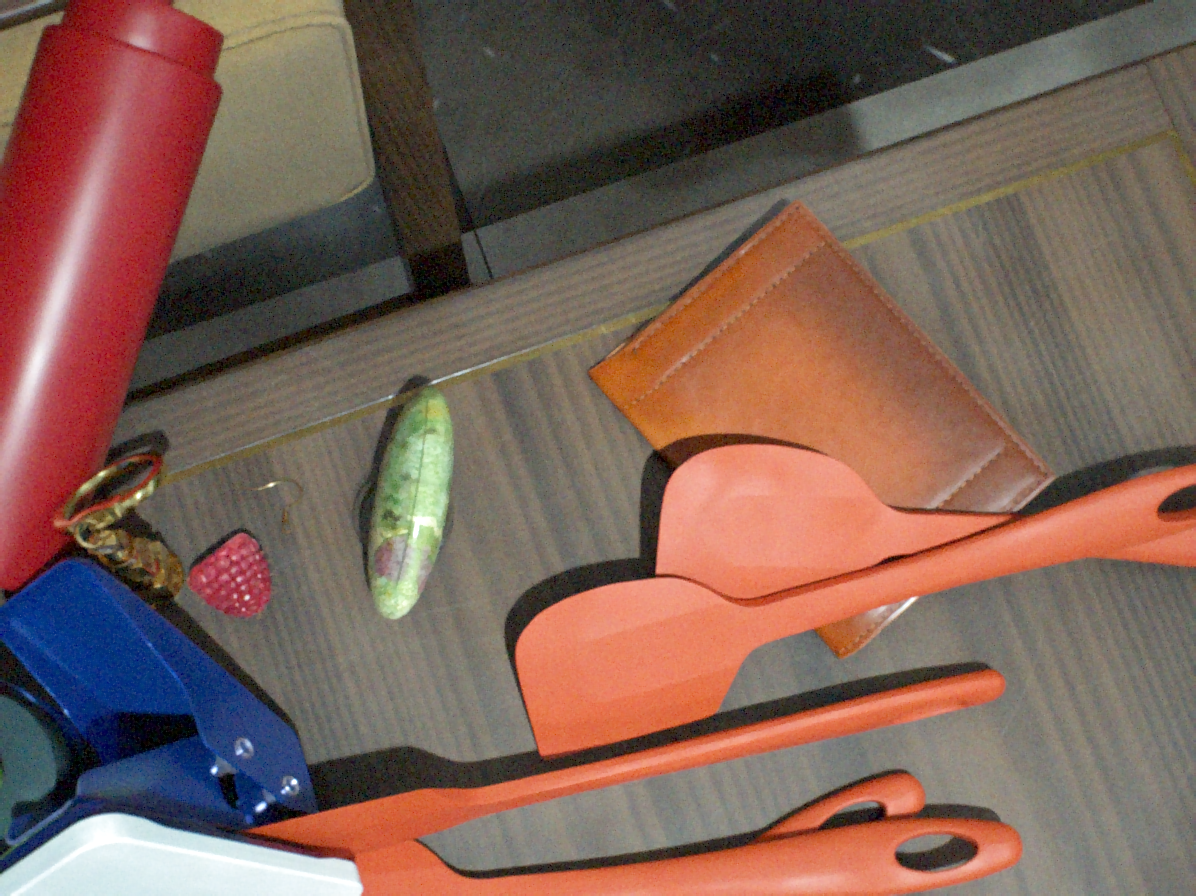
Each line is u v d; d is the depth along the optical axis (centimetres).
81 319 56.0
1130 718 60.7
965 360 63.1
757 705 60.5
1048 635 61.2
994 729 60.5
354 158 79.5
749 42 146.5
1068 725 60.6
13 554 56.2
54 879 48.7
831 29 146.9
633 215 143.3
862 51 146.5
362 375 62.6
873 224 64.1
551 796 57.5
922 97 145.8
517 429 62.3
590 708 58.6
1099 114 65.1
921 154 64.7
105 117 55.5
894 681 60.8
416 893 58.3
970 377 63.0
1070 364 63.2
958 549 58.4
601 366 62.1
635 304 63.3
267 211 80.3
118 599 54.9
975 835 57.7
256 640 60.7
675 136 144.7
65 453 56.5
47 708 54.3
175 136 56.6
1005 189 64.5
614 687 58.4
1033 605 61.4
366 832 56.0
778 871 57.7
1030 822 59.9
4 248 55.8
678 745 57.7
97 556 61.2
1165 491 58.6
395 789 59.7
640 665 58.3
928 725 60.5
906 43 146.7
